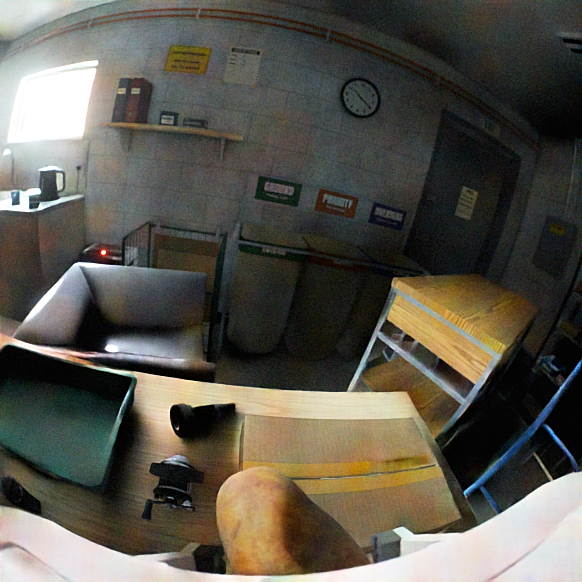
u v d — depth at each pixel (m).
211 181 1.772
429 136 1.773
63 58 1.168
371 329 1.863
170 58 1.372
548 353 1.667
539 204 1.912
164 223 1.847
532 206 2.004
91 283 1.082
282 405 0.506
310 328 1.795
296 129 1.689
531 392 1.573
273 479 0.099
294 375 1.826
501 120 1.725
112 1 1.025
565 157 1.500
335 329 1.828
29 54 1.004
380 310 1.805
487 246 2.298
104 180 1.656
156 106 1.508
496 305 1.013
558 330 1.372
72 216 1.556
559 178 1.625
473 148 1.931
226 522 0.080
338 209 1.882
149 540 0.214
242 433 0.372
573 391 1.088
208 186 1.783
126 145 1.552
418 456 0.355
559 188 1.641
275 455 0.333
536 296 1.916
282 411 0.492
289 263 1.591
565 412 0.958
